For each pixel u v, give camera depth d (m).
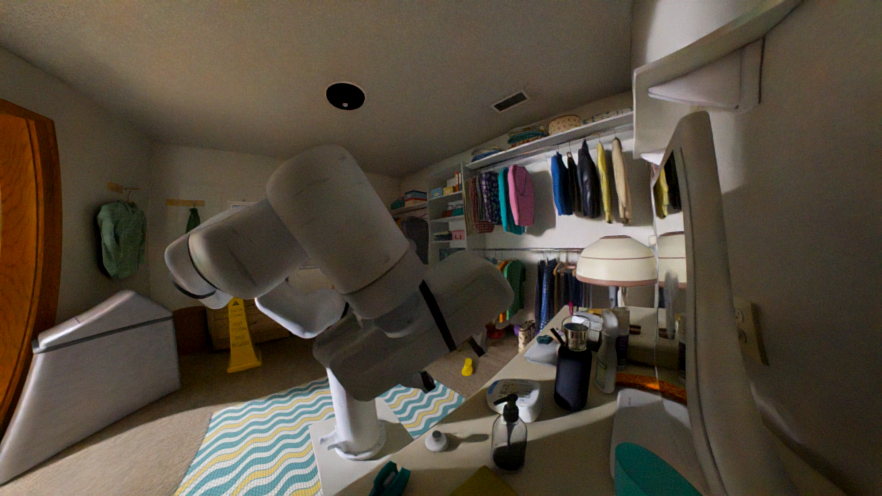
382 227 0.152
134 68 1.032
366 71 1.374
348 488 0.249
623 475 0.131
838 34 0.230
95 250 1.206
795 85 0.250
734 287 0.345
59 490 0.801
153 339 1.102
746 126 0.300
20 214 0.997
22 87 1.042
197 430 0.918
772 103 0.268
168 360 1.154
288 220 0.133
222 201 2.228
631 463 0.133
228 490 0.685
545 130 1.869
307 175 0.123
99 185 1.241
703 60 0.305
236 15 0.817
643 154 0.740
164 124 1.513
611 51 1.111
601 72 1.313
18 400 1.009
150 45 0.919
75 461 0.878
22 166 1.009
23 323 0.994
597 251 0.695
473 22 1.014
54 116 1.101
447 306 0.193
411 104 1.814
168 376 1.145
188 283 0.253
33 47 1.001
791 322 0.264
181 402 1.092
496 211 2.212
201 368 1.464
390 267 0.152
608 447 0.278
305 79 1.368
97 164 1.238
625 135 1.514
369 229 0.144
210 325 1.774
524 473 0.262
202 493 0.686
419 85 1.567
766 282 0.284
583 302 1.509
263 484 0.698
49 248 1.032
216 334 1.802
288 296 0.408
